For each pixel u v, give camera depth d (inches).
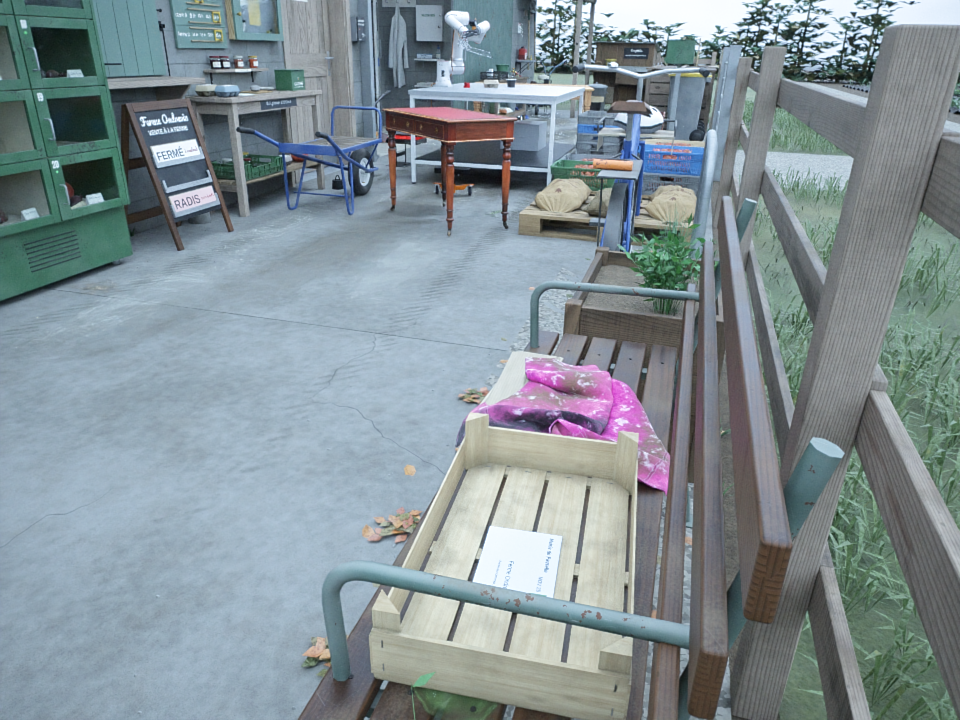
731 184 192.53
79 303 129.48
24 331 116.59
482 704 31.89
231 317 124.78
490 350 113.97
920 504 30.48
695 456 35.16
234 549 67.84
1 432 86.77
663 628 26.62
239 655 56.14
